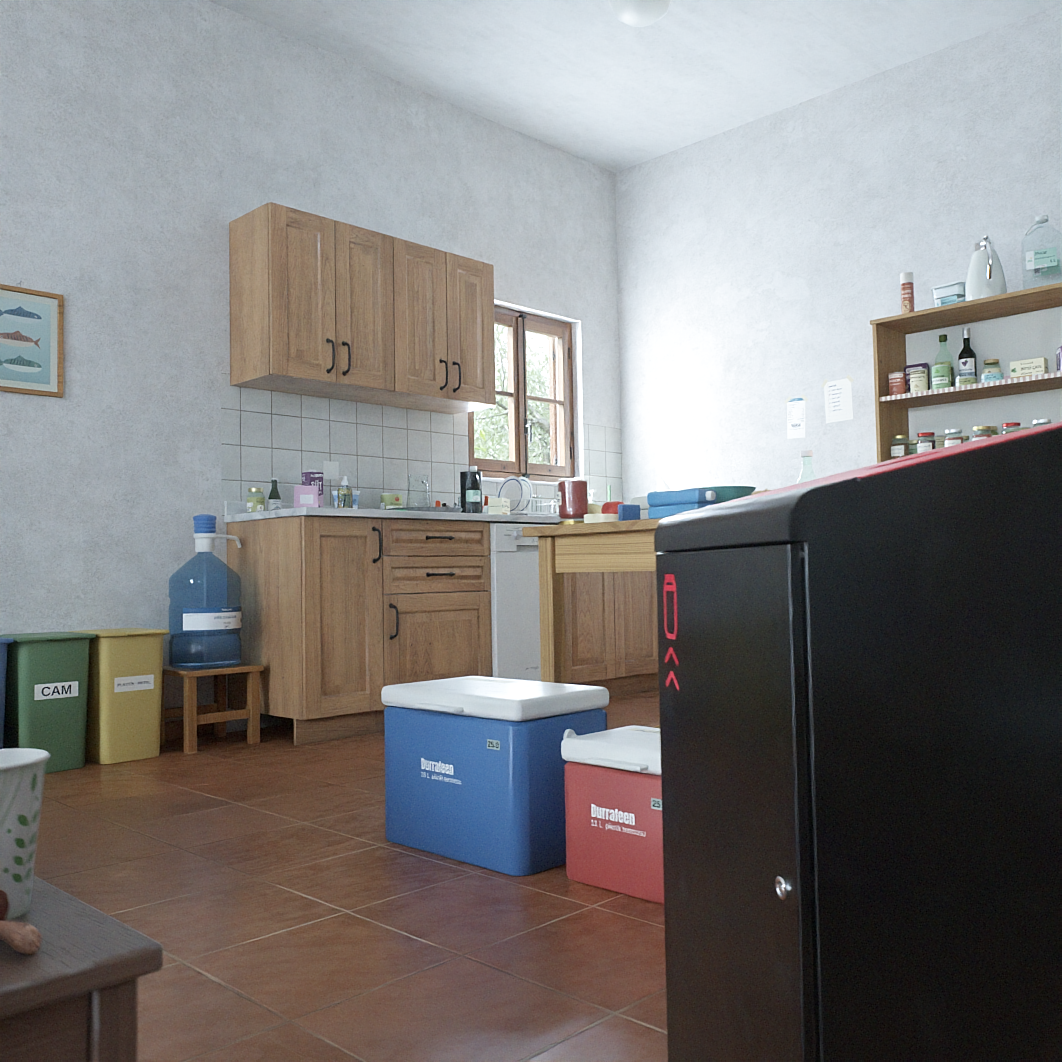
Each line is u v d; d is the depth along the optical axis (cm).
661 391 589.1
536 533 268.6
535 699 215.2
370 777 317.6
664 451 586.8
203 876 215.0
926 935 89.4
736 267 554.5
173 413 406.0
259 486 432.5
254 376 410.4
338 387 433.2
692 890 115.1
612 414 604.8
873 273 498.5
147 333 399.7
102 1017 63.3
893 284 491.2
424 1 428.7
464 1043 136.1
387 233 488.3
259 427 433.7
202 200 419.2
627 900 194.1
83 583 377.6
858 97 505.7
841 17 447.2
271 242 403.9
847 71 496.1
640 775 195.6
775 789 92.3
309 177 457.6
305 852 232.3
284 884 208.3
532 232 561.7
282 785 307.8
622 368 610.1
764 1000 95.2
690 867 115.7
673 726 121.3
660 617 125.9
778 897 91.9
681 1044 119.6
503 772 212.9
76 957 62.8
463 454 517.4
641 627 522.9
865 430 500.0
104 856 232.0
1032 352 443.6
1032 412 443.2
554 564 269.5
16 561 361.1
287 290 409.2
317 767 335.9
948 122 473.6
